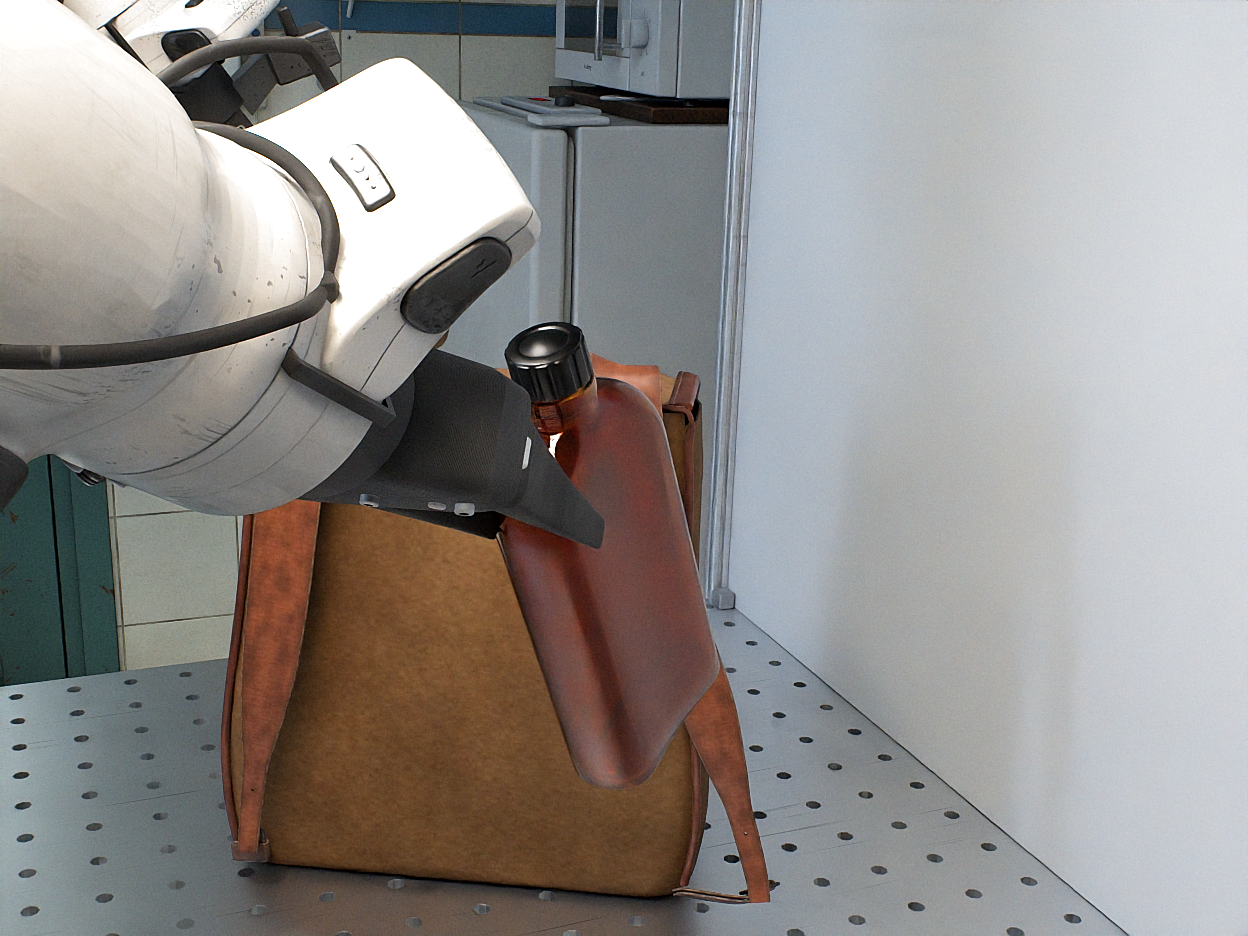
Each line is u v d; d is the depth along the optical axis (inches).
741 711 55.22
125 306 12.02
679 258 85.11
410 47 98.71
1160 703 40.60
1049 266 43.33
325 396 14.44
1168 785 40.58
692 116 84.58
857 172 52.48
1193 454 38.68
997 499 46.58
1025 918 43.26
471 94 101.01
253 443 14.33
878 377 52.35
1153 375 39.78
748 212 60.17
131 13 34.12
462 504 18.01
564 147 80.92
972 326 47.02
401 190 14.95
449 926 41.97
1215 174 37.17
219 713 53.72
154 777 49.27
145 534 101.96
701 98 84.75
